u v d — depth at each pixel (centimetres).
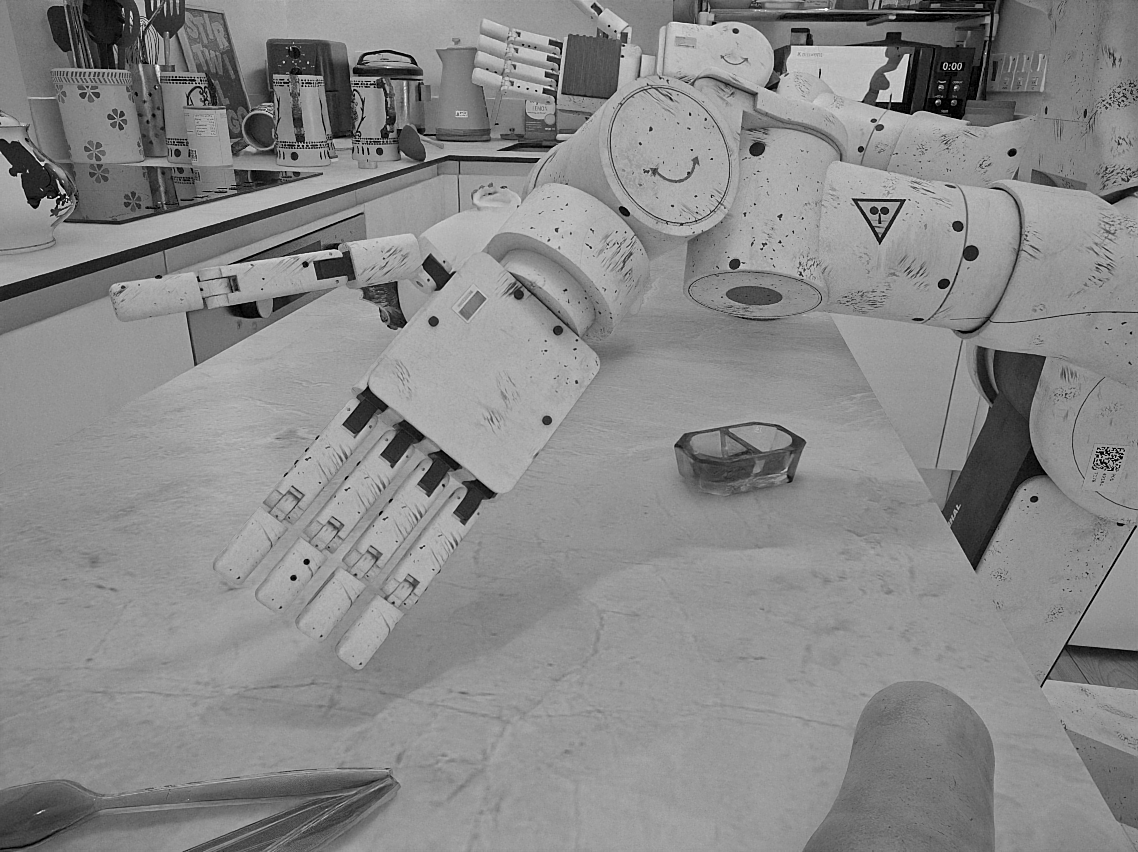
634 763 33.7
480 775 33.0
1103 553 66.4
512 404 36.5
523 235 36.7
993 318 43.0
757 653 40.4
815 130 42.4
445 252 76.8
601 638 41.2
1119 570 160.6
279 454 60.5
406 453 35.2
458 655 39.8
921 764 27.4
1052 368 58.4
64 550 47.9
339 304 100.9
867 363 205.8
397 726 35.4
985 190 43.4
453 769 33.2
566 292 36.9
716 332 92.7
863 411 70.9
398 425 35.3
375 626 34.3
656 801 31.9
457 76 234.6
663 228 38.0
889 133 78.7
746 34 83.0
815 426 67.5
